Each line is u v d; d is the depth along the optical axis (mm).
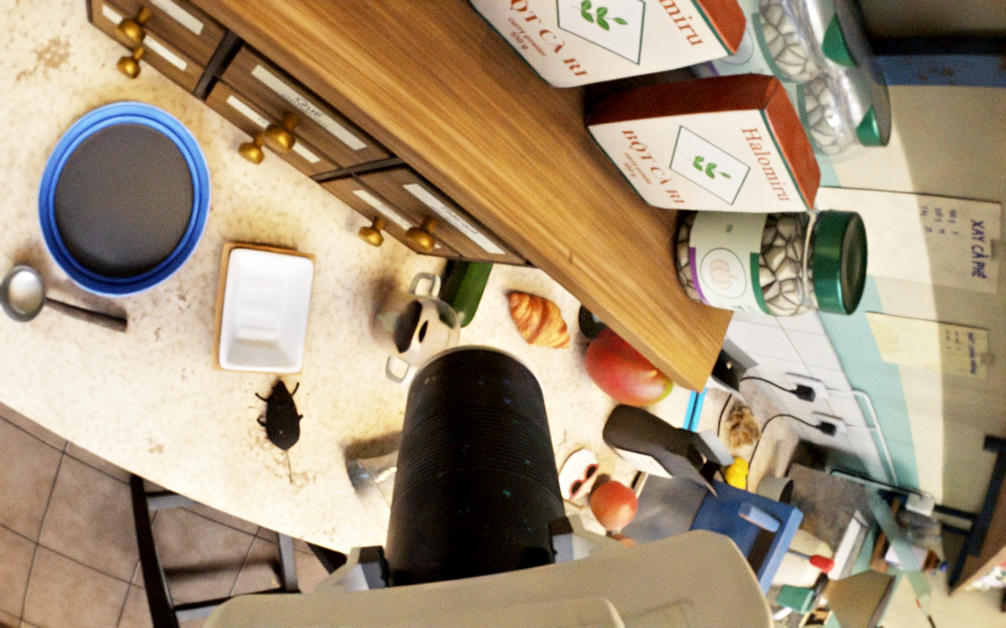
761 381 1175
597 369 778
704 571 172
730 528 1021
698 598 159
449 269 695
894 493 1535
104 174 439
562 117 274
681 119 234
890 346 719
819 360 896
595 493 885
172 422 515
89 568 1120
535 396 370
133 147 453
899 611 1649
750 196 254
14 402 403
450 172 241
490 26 240
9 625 936
